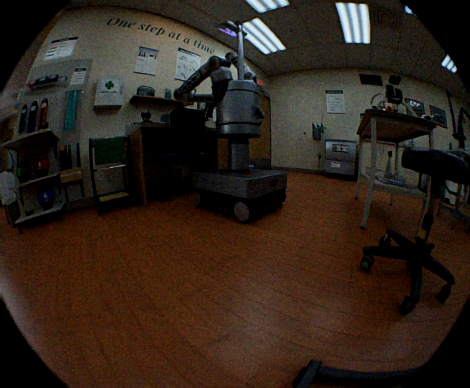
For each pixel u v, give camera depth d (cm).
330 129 312.9
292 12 112.3
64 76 54.8
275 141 412.7
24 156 45.1
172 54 155.7
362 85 225.6
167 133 163.2
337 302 34.3
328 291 39.7
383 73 173.5
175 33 142.6
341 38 138.9
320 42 174.3
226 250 68.3
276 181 107.7
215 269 55.5
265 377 16.6
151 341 23.6
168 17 117.8
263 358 21.8
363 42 119.6
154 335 25.7
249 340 27.3
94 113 107.5
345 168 270.0
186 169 223.7
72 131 91.3
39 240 44.5
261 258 62.0
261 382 15.4
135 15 80.4
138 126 111.9
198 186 120.3
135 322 28.0
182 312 35.2
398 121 49.4
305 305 36.3
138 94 132.1
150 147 173.7
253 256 63.6
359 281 39.8
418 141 167.2
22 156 42.5
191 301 39.7
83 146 107.3
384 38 74.8
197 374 17.2
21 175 39.1
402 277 31.9
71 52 47.1
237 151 113.2
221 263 59.2
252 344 26.0
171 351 22.3
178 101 169.9
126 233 78.0
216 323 32.6
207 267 56.5
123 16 68.5
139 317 30.1
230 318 34.4
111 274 44.3
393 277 34.4
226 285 47.4
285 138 392.6
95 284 36.4
